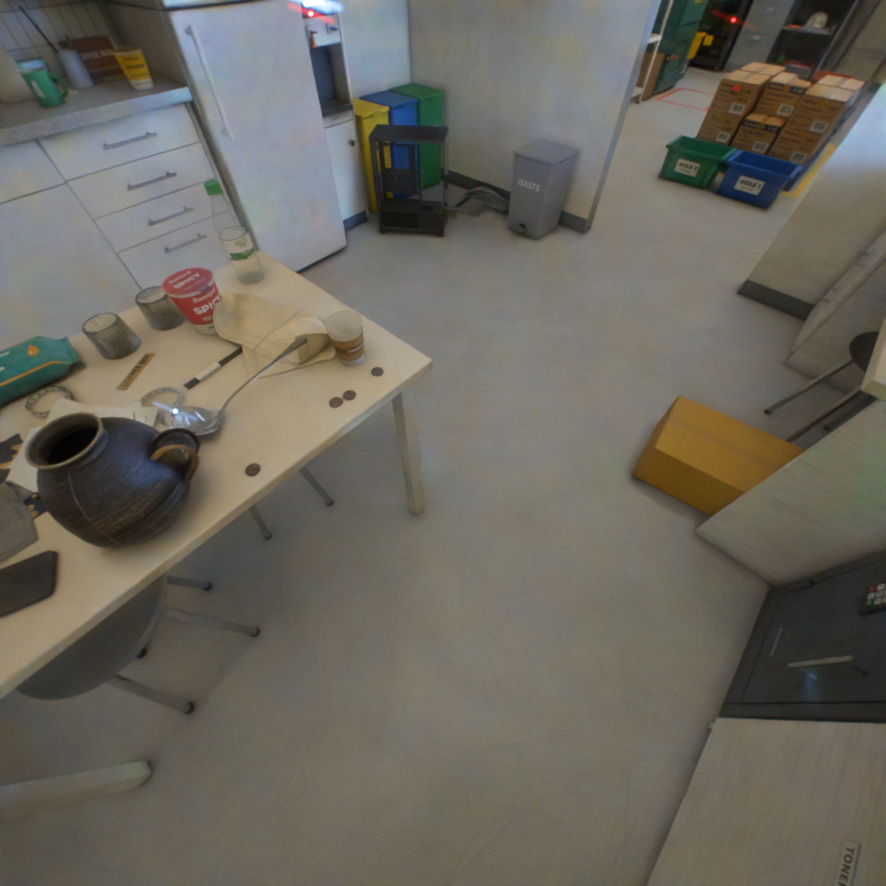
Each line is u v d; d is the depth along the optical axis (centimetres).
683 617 115.3
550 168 211.7
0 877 82.9
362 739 98.3
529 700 103.3
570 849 86.4
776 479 98.9
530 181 224.0
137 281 169.3
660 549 127.7
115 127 137.3
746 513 111.6
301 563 125.1
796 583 108.7
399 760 95.9
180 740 98.0
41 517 57.3
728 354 183.7
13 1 135.4
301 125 177.2
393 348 79.4
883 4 431.6
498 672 107.1
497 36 215.2
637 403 165.3
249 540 129.6
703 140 296.3
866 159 152.4
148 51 150.2
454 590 120.1
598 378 174.1
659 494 139.7
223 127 155.9
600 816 89.6
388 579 122.1
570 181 237.2
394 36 242.7
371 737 98.6
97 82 149.0
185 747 97.1
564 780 93.5
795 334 192.6
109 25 155.9
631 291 213.8
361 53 234.2
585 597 118.8
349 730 99.4
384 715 101.3
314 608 117.0
